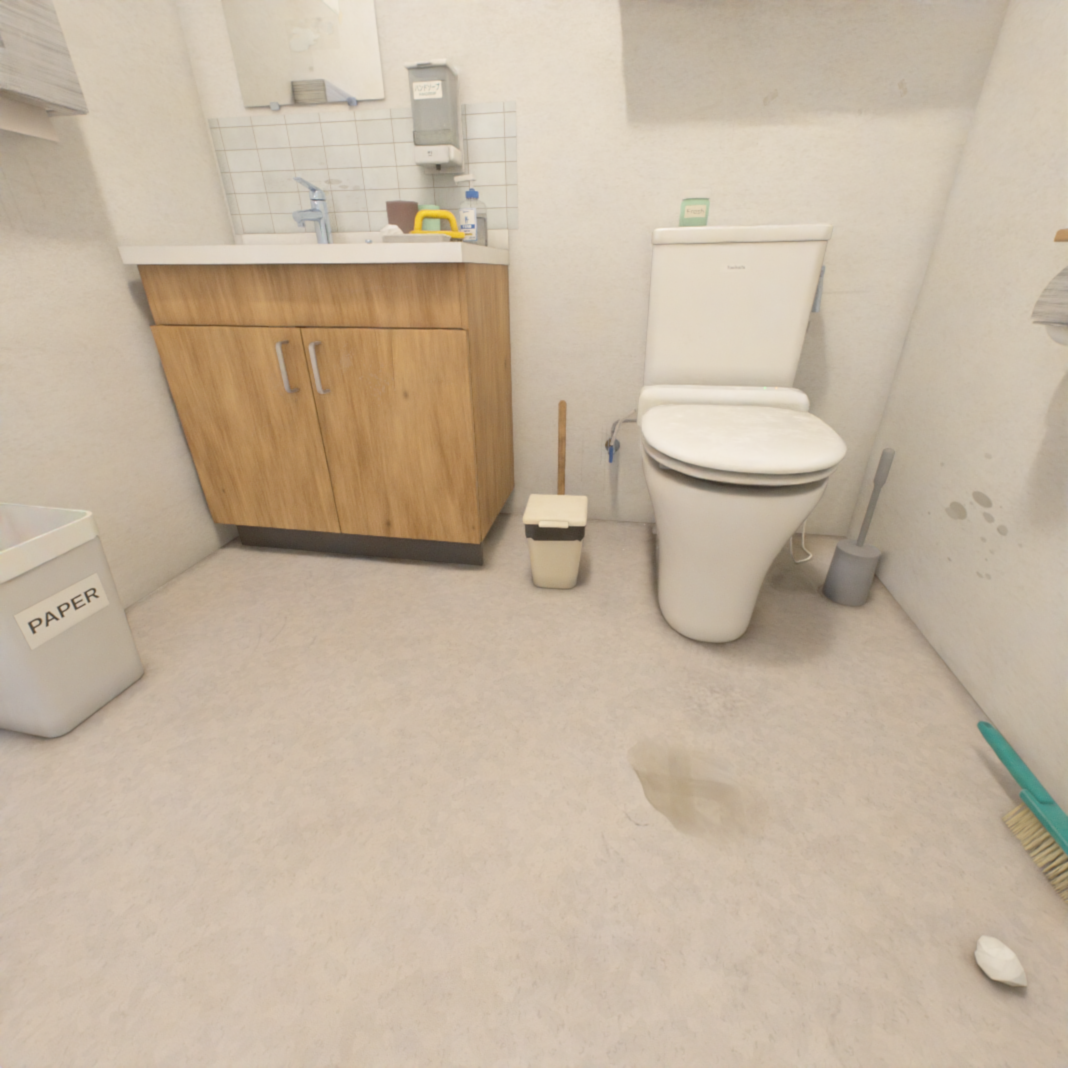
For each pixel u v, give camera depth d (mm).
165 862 736
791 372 1263
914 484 1260
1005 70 1061
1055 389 868
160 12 1282
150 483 1339
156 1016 585
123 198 1220
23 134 1022
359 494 1368
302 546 1557
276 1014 585
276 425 1320
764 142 1233
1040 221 932
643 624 1221
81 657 945
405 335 1159
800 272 1164
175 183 1350
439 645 1157
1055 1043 562
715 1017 579
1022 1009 587
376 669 1088
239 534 1580
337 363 1217
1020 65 1019
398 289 1137
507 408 1562
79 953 640
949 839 758
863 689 1027
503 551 1548
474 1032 569
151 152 1281
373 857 738
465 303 1125
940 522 1147
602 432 1612
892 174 1219
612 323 1467
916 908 677
